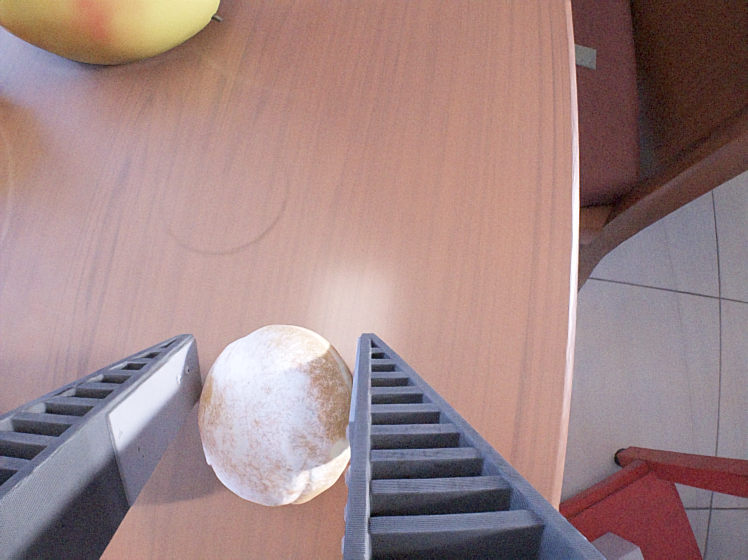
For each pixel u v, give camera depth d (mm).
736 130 314
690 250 954
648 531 681
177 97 200
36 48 213
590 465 852
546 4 210
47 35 171
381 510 69
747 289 929
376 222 183
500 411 165
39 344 174
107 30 171
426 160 189
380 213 184
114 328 175
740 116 320
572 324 173
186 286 178
